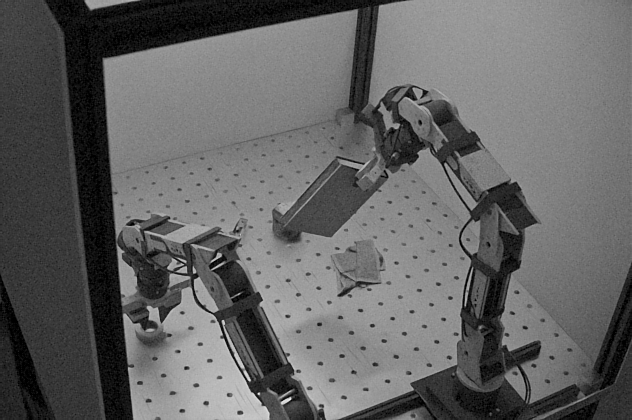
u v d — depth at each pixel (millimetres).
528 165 2083
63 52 926
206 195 2398
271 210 2366
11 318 2465
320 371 1969
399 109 1755
